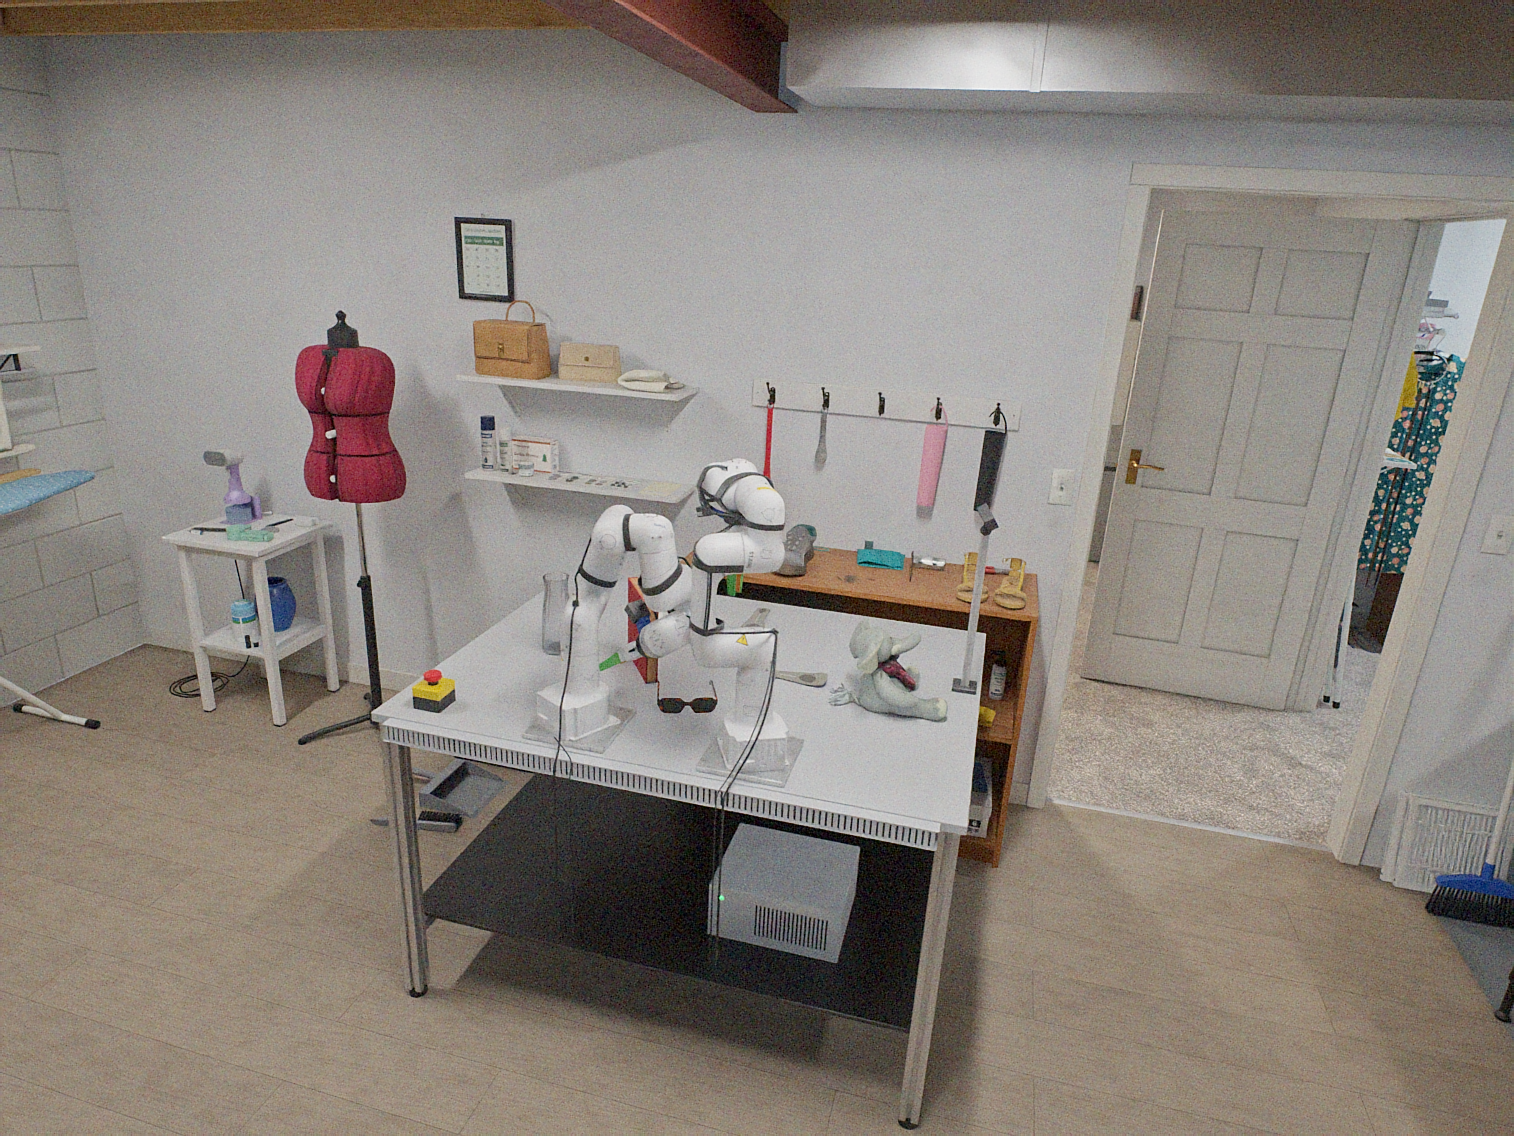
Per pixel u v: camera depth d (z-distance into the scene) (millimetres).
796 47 2293
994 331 2859
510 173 3100
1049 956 2603
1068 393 2858
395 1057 2180
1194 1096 2183
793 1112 2096
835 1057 2244
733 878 2266
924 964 1919
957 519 3068
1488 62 1952
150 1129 1972
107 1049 2155
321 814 3057
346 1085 2102
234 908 2621
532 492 3449
